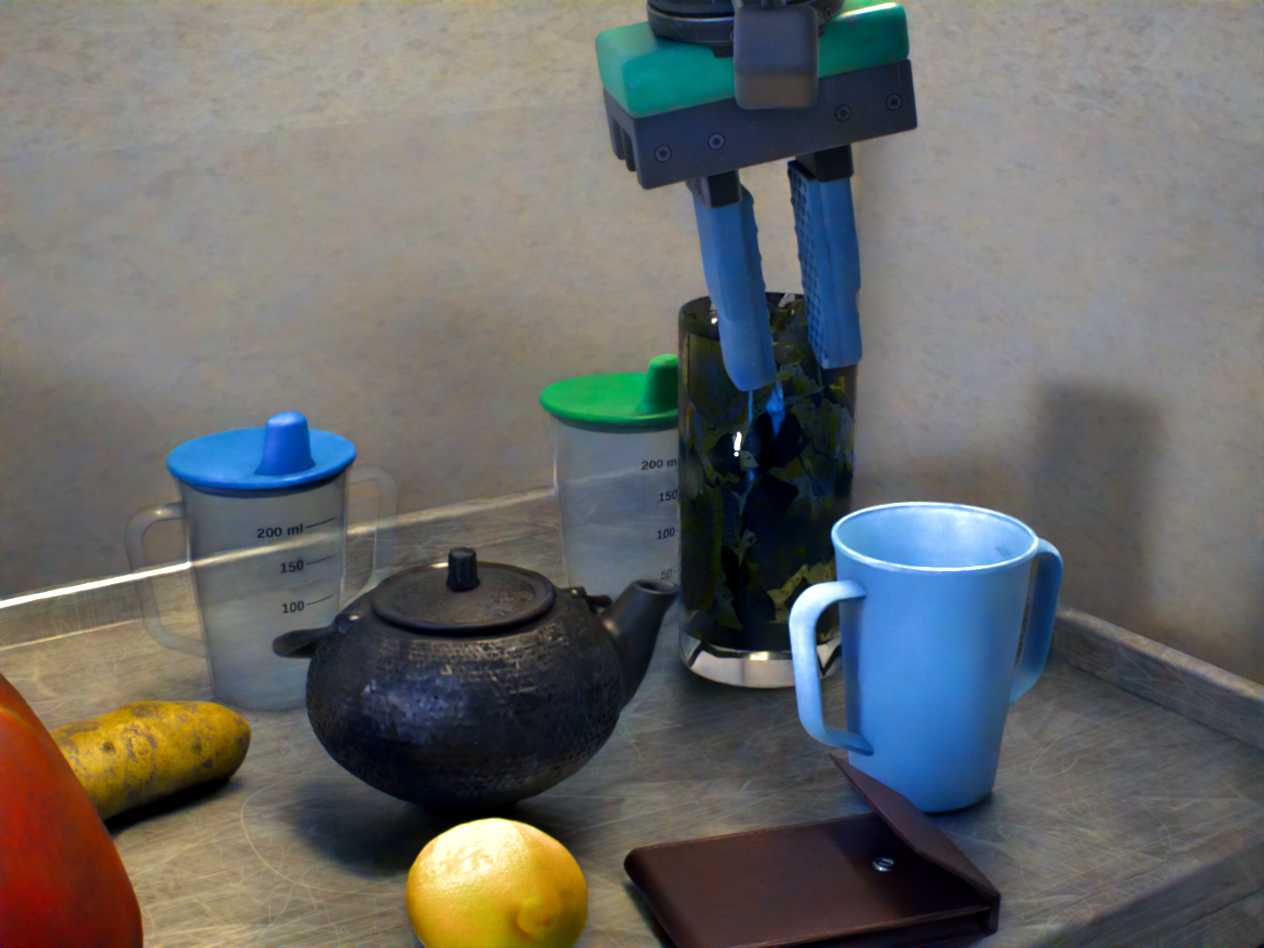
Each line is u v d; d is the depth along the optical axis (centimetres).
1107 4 102.7
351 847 71.0
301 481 78.5
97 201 93.5
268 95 97.3
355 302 103.0
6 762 51.0
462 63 103.2
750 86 46.6
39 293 92.9
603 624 73.9
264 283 99.7
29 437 94.3
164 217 95.7
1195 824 72.2
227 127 96.4
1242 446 100.8
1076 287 108.3
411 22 100.8
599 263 111.3
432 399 107.1
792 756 78.3
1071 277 108.5
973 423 116.8
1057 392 110.9
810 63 46.0
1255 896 67.3
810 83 46.4
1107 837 71.4
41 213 92.0
